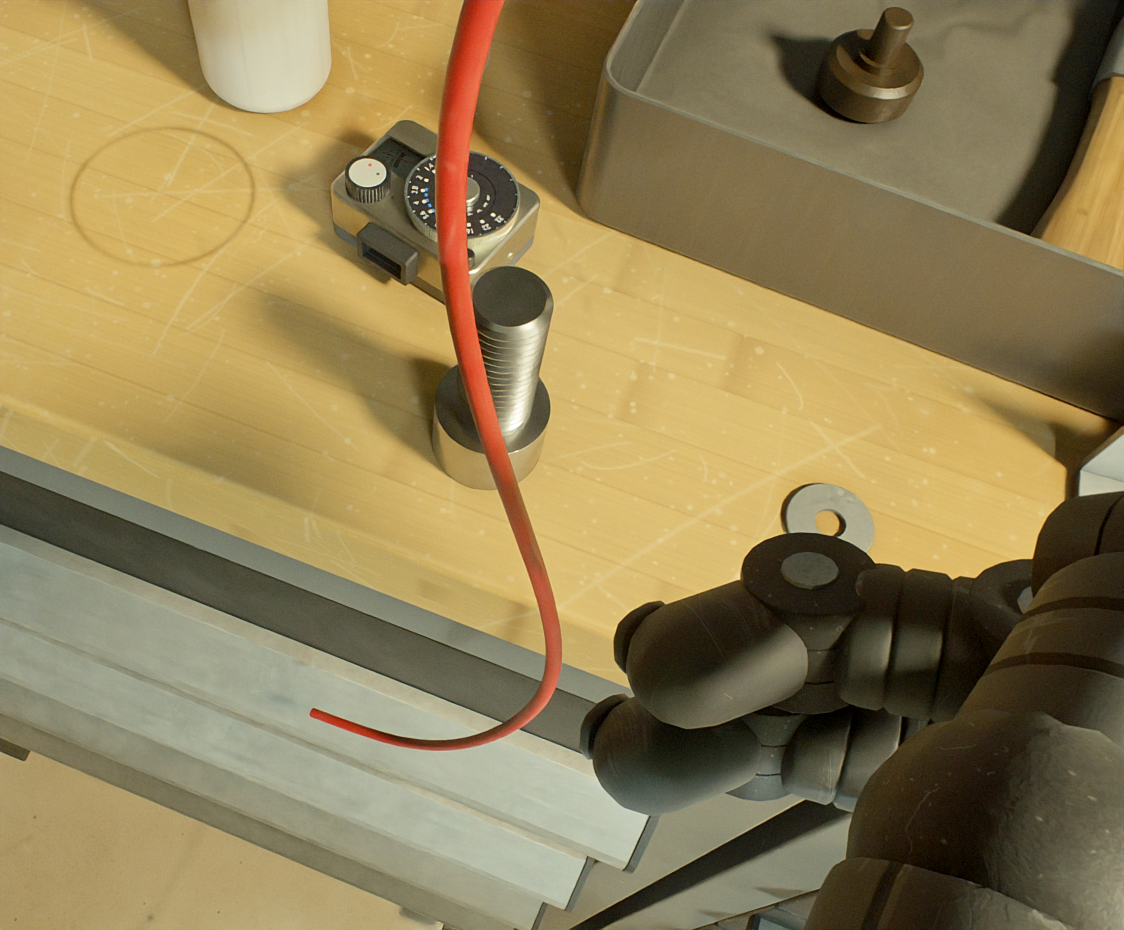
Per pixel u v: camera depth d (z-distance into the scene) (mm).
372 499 281
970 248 276
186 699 588
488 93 350
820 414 302
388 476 285
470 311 147
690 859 495
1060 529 121
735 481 290
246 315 305
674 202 306
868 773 164
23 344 296
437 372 300
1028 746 92
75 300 303
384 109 344
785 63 361
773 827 442
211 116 338
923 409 305
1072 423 306
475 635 343
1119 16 382
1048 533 122
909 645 145
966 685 142
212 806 910
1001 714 99
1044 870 84
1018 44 372
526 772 420
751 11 371
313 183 328
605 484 287
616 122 291
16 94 337
